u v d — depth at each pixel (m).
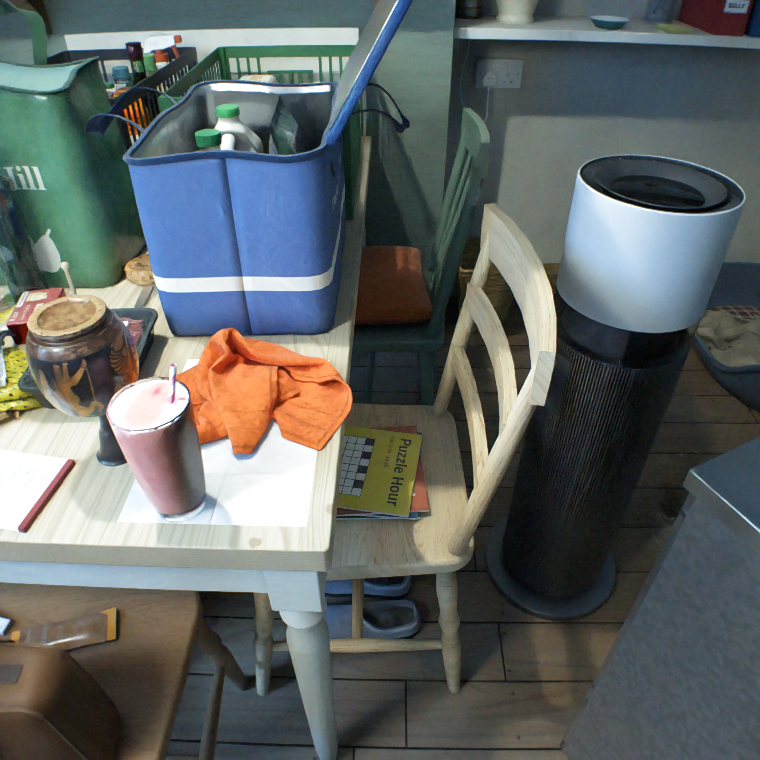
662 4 1.673
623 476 1.108
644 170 0.937
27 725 0.595
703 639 0.700
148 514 0.660
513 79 1.912
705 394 1.973
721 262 0.864
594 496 1.140
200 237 0.819
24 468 0.703
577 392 1.013
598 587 1.397
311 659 0.822
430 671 1.266
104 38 1.559
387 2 0.770
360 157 1.563
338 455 0.733
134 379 0.656
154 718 0.769
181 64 1.418
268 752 1.140
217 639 1.052
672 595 0.732
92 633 0.842
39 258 1.004
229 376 0.809
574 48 1.878
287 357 0.841
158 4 1.522
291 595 0.712
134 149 0.788
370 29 0.843
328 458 0.727
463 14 1.722
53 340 0.584
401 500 1.033
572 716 1.189
